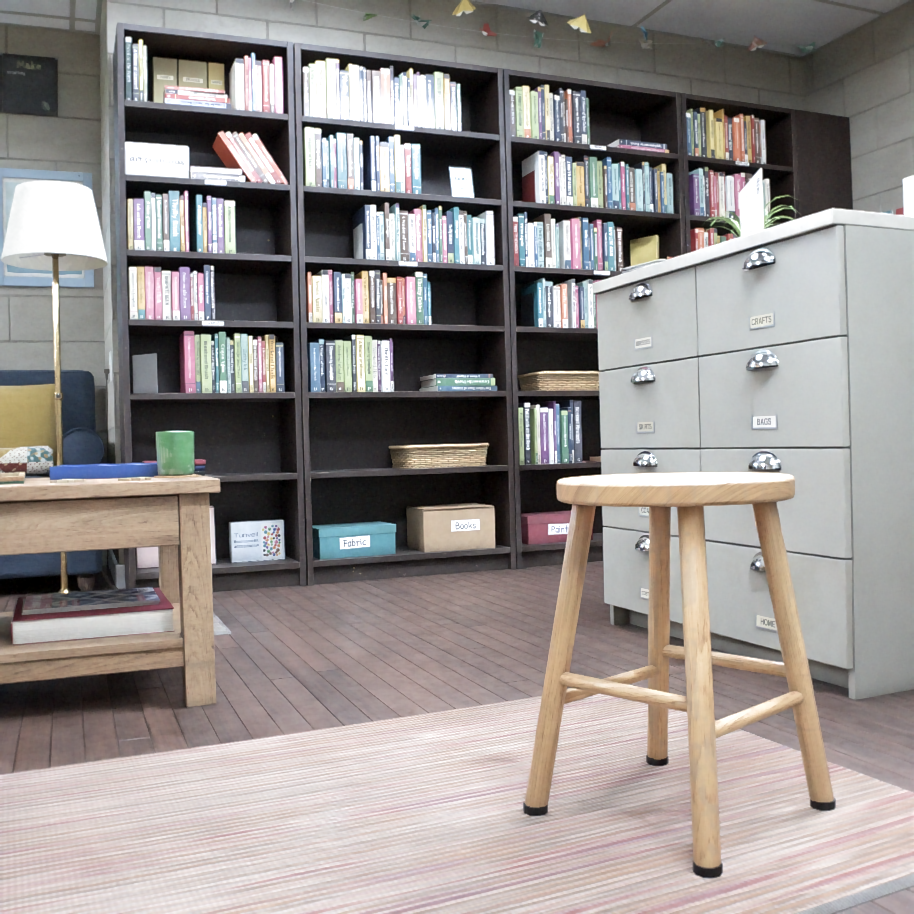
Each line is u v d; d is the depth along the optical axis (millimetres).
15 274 4226
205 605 1959
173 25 3713
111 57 3629
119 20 3638
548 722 1320
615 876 1128
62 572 3322
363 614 2975
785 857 1160
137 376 3550
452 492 4141
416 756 1591
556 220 4203
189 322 3451
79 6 4073
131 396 3378
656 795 1383
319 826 1303
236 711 1910
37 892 1112
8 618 2217
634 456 2538
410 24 4079
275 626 2810
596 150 4074
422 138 3855
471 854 1202
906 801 1320
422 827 1292
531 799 1325
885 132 4391
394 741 1675
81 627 1955
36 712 1923
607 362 2650
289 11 3883
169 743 1707
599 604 3040
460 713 1839
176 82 3579
